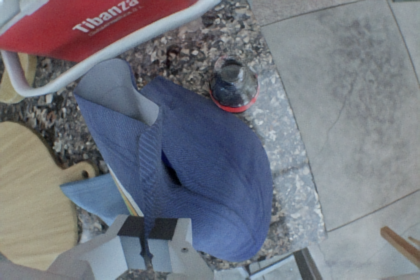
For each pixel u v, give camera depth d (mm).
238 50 315
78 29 240
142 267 85
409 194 1102
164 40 326
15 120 378
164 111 164
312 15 1089
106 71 158
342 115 1122
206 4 201
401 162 1093
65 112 359
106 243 75
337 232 1179
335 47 1091
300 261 535
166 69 330
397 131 1082
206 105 235
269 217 256
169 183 129
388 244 1141
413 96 1047
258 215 205
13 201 380
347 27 1068
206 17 316
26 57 331
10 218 387
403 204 1109
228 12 311
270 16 1120
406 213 1110
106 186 345
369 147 1115
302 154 317
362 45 1067
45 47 237
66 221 362
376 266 1162
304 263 518
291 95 1149
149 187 84
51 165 355
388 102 1076
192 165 151
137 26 306
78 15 211
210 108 234
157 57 330
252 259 341
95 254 71
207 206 136
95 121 124
